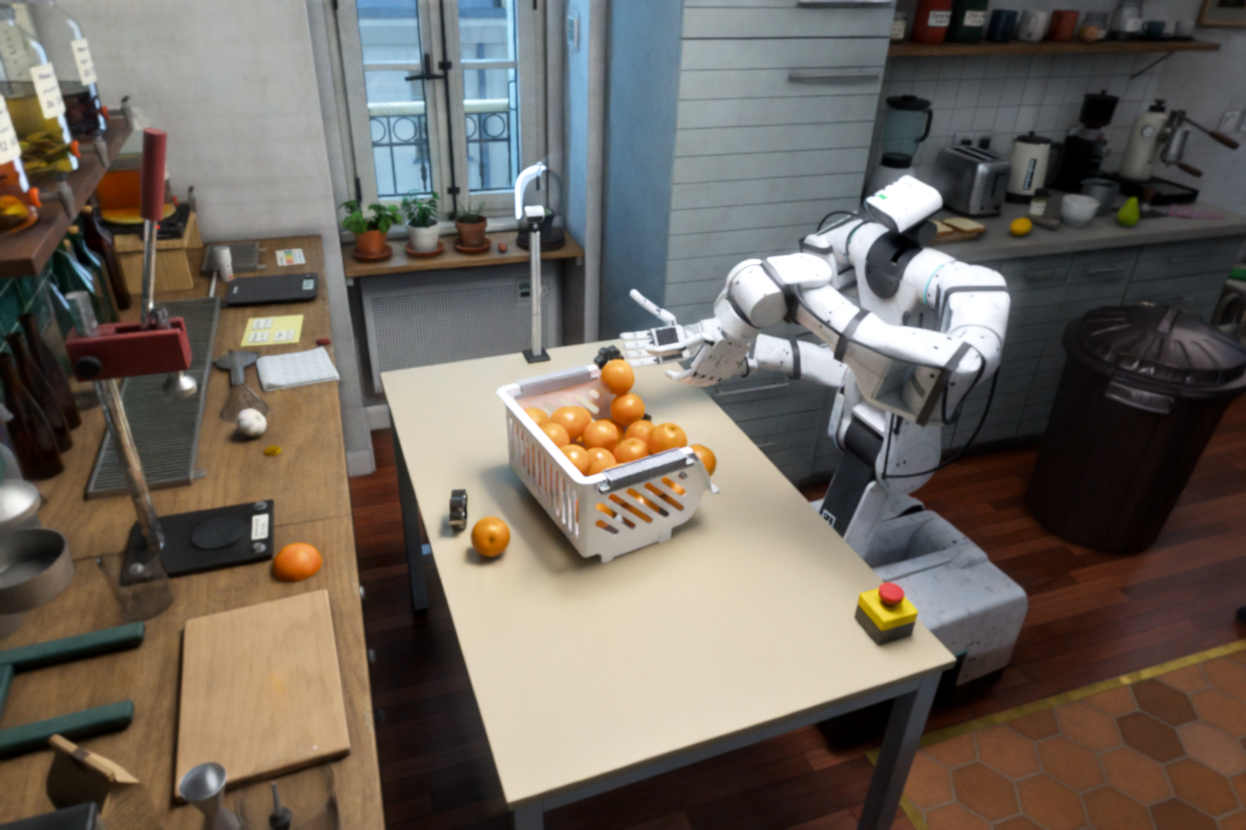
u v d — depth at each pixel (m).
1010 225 2.773
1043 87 3.154
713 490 1.545
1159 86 3.338
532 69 2.843
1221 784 2.046
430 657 2.307
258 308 2.092
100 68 2.189
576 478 1.379
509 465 1.753
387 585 2.544
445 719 2.133
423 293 2.996
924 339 1.311
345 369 2.822
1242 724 2.203
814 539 1.577
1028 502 2.996
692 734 1.194
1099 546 2.782
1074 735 2.155
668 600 1.425
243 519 1.363
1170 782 2.046
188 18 2.197
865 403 1.925
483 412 1.933
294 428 1.624
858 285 1.787
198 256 2.379
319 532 1.360
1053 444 2.802
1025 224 2.742
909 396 1.347
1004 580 2.091
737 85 2.140
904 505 2.313
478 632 1.348
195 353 1.843
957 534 2.246
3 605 0.929
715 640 1.350
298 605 1.196
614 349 2.082
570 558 1.508
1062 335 2.739
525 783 1.118
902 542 2.297
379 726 2.109
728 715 1.224
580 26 2.604
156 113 2.279
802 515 1.639
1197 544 2.845
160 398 1.678
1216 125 3.538
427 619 2.429
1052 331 2.990
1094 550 2.800
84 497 1.418
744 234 2.364
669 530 1.551
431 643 2.351
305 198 2.511
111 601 1.213
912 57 2.917
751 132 2.216
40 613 1.188
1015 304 2.865
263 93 2.338
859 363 1.357
